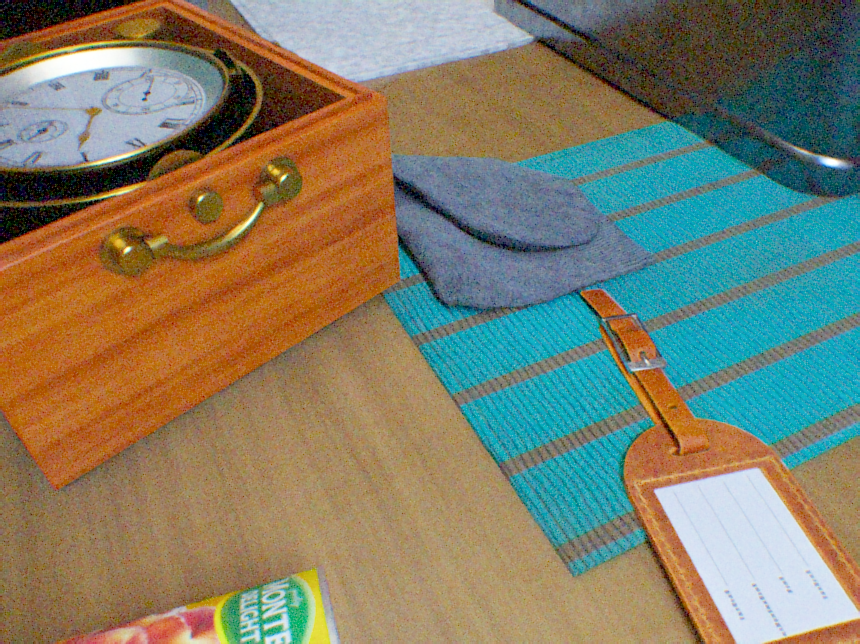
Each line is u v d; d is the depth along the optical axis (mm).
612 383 326
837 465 297
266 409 321
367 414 319
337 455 302
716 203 431
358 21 650
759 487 282
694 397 319
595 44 554
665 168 461
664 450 293
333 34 628
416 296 371
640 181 450
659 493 280
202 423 316
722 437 298
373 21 650
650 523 269
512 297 357
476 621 250
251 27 650
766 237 406
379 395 327
